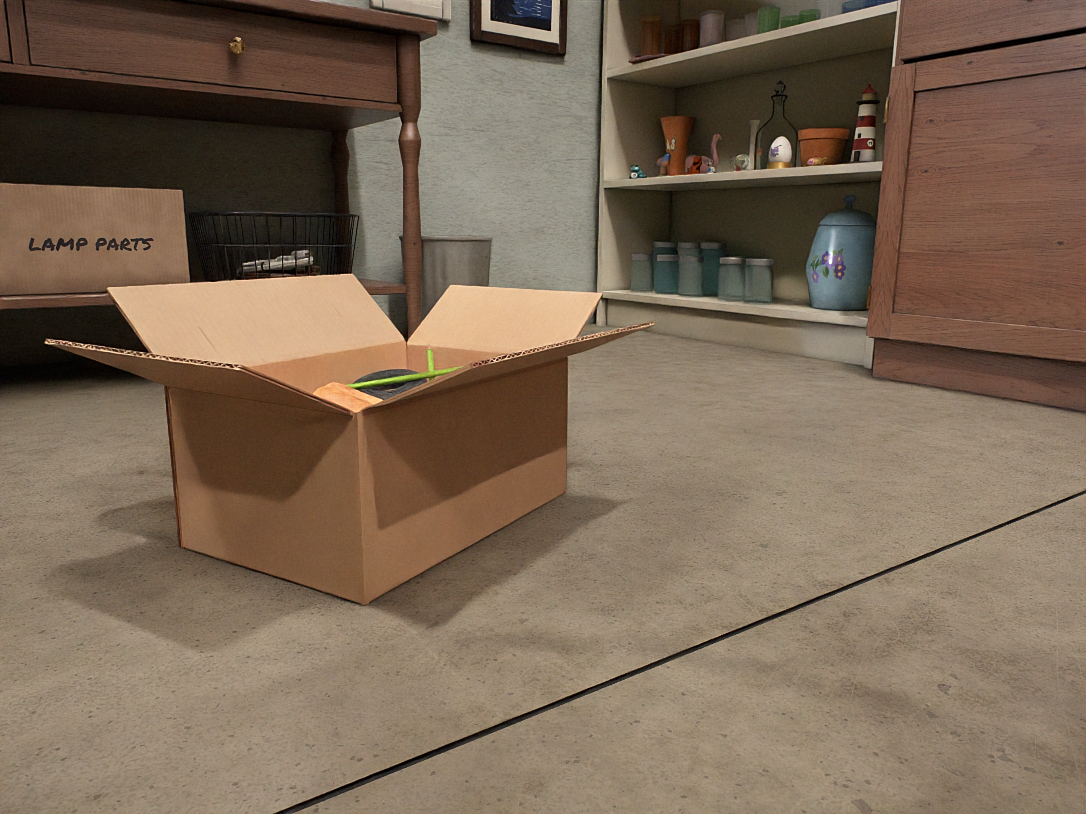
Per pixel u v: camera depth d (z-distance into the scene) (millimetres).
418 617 668
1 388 1594
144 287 833
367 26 1681
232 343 859
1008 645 632
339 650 615
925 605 699
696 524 888
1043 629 659
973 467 1117
